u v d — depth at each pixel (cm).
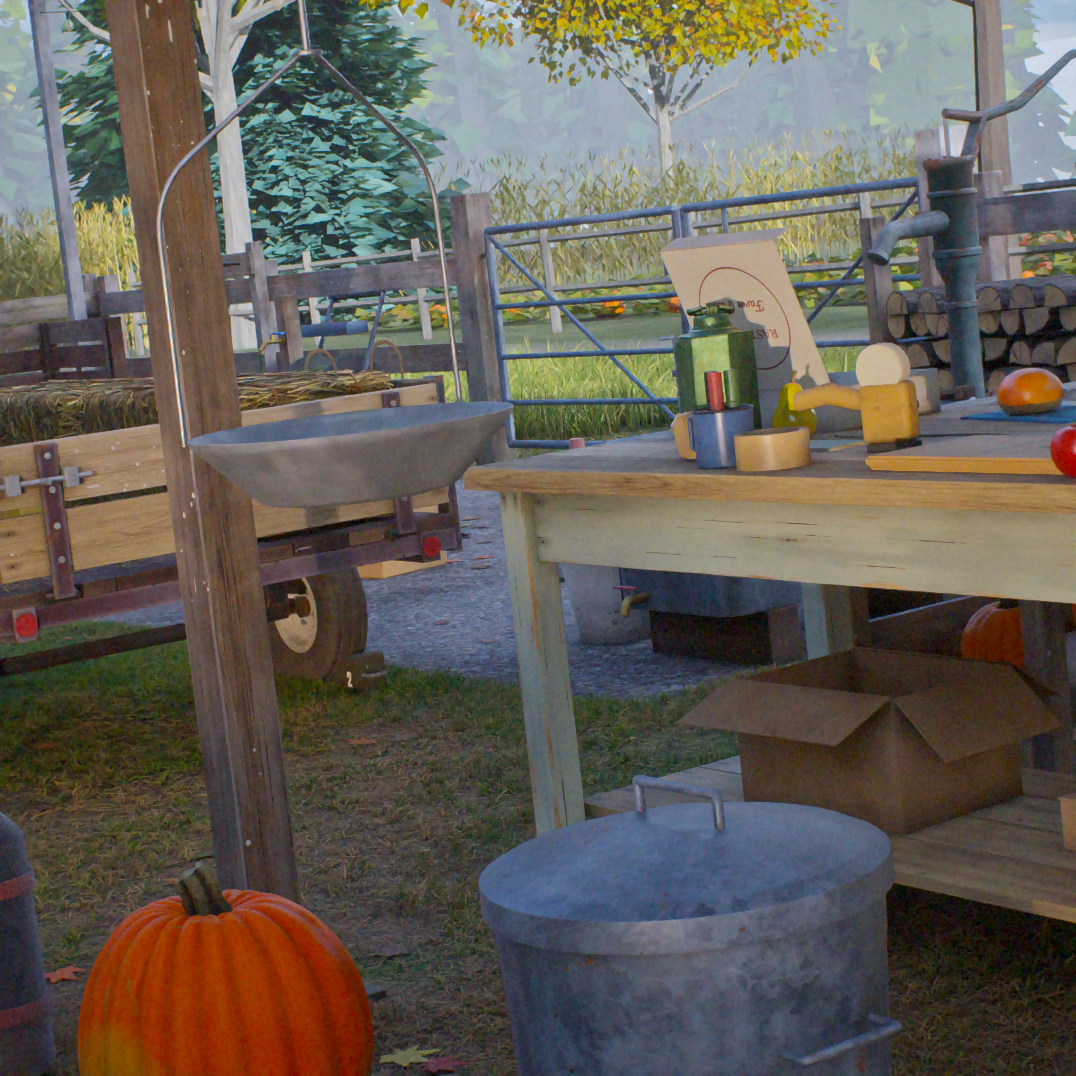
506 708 573.3
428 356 1194.5
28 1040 337.7
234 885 352.2
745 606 586.1
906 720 345.2
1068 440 280.2
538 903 217.4
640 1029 213.4
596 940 212.2
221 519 344.6
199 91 340.0
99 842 477.6
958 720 344.9
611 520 359.7
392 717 572.4
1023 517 291.7
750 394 363.9
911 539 308.1
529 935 217.1
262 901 299.9
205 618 345.9
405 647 679.8
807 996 214.8
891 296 857.2
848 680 385.0
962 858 330.4
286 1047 287.9
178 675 672.1
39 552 491.3
